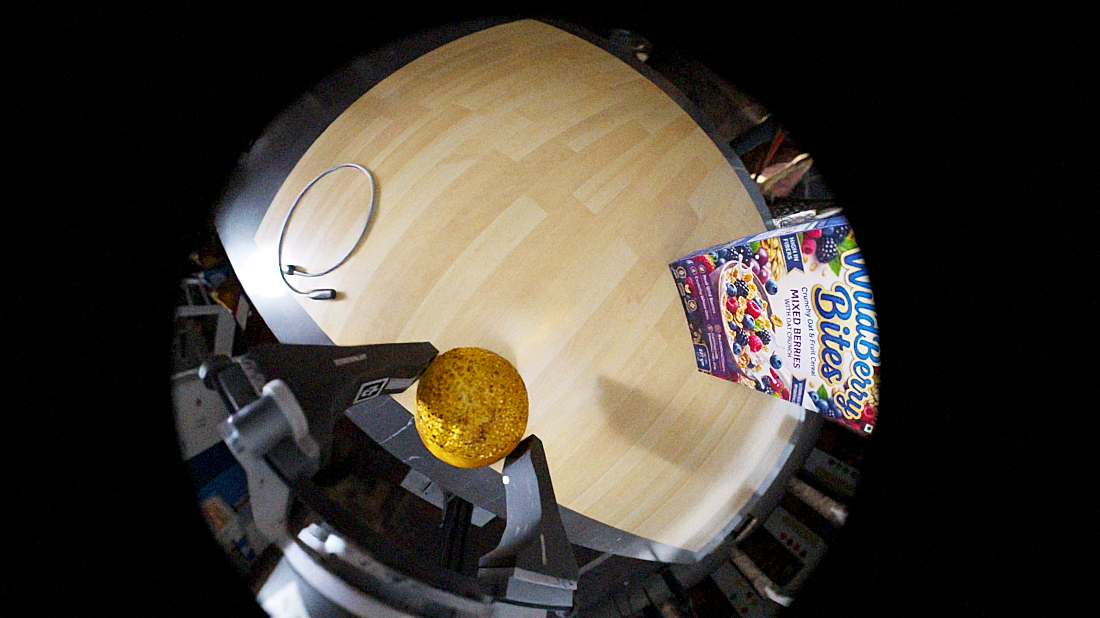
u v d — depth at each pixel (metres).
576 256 0.164
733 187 0.150
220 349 0.530
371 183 0.121
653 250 0.168
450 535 0.382
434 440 0.095
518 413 0.111
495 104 0.113
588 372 0.189
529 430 0.197
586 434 0.205
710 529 0.349
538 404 0.191
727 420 0.237
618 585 1.980
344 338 0.157
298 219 0.115
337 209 0.124
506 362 0.120
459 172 0.134
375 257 0.144
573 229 0.158
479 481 0.209
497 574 0.055
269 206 0.098
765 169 0.349
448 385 0.095
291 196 0.103
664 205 0.156
